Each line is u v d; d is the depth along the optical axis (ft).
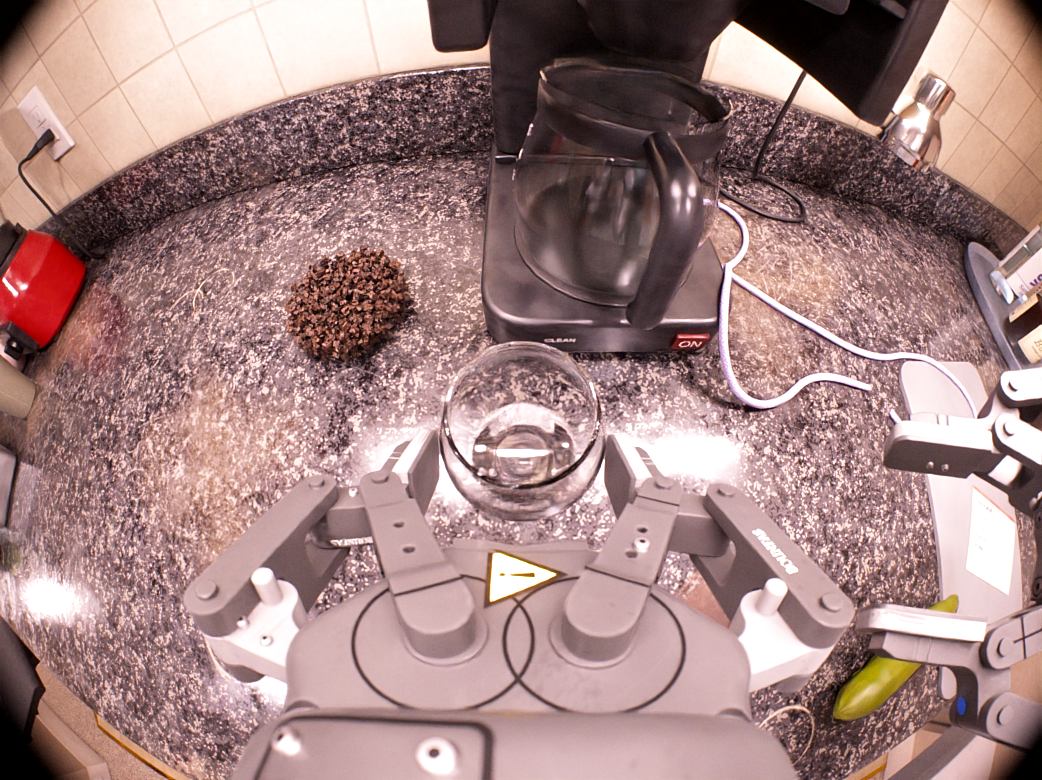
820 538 0.658
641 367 0.835
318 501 0.290
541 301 0.740
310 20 0.675
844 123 0.935
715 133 0.449
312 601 0.259
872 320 0.922
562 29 0.594
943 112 0.491
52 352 0.857
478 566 0.240
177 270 0.997
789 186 1.195
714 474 0.731
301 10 0.636
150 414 0.760
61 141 0.577
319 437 0.756
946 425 0.245
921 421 0.266
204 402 0.783
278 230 1.045
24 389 0.695
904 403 0.797
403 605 0.169
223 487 0.694
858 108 0.277
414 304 0.903
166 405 0.774
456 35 0.258
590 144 0.479
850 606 0.165
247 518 0.669
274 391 0.800
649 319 0.546
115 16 0.340
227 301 0.922
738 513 0.289
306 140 1.038
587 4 0.345
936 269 1.082
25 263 0.627
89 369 0.820
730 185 1.155
